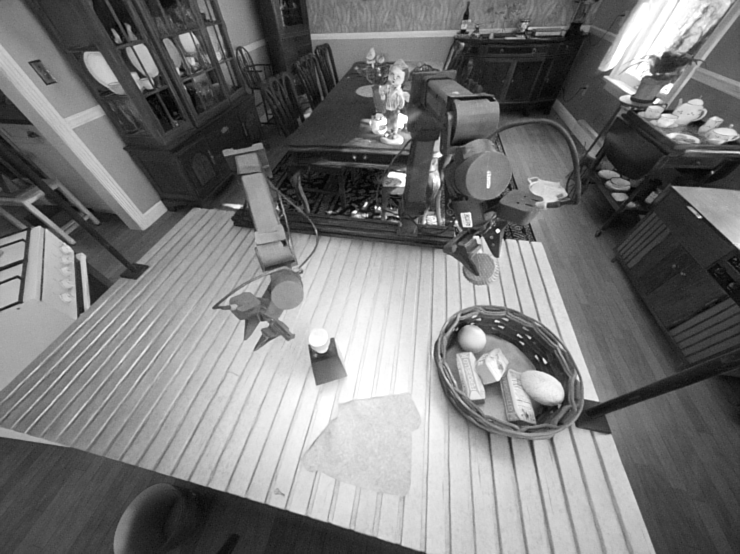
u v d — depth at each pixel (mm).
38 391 641
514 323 627
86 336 742
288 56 3677
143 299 813
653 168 1664
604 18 3148
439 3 3493
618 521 461
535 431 459
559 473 502
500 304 747
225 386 628
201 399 611
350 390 610
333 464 513
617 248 1898
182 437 562
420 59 3959
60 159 2162
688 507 1092
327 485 499
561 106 3811
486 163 341
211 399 615
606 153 2076
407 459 518
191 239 1003
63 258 1116
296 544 1064
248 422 575
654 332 1592
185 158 2268
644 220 1710
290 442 547
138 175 2364
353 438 537
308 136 1838
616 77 2823
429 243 901
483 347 613
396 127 1646
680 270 1448
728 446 1219
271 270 538
